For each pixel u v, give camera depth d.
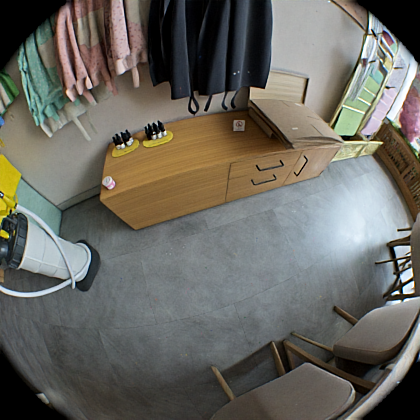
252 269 0.836
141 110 0.678
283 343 0.623
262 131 0.765
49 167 0.631
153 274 0.821
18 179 0.439
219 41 0.372
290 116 0.635
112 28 0.172
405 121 0.669
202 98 0.739
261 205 1.018
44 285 0.687
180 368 0.568
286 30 0.365
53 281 0.722
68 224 0.948
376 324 0.211
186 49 0.377
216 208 1.008
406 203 1.057
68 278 0.617
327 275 0.790
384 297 0.607
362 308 0.635
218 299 0.765
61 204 0.940
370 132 1.216
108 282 0.780
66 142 0.588
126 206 0.688
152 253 0.876
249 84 0.674
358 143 1.023
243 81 0.651
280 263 0.846
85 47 0.202
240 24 0.301
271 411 0.127
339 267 0.805
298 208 1.008
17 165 0.415
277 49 0.495
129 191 0.607
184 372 0.555
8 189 0.341
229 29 0.332
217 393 0.479
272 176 0.901
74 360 0.447
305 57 0.526
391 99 0.577
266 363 0.572
